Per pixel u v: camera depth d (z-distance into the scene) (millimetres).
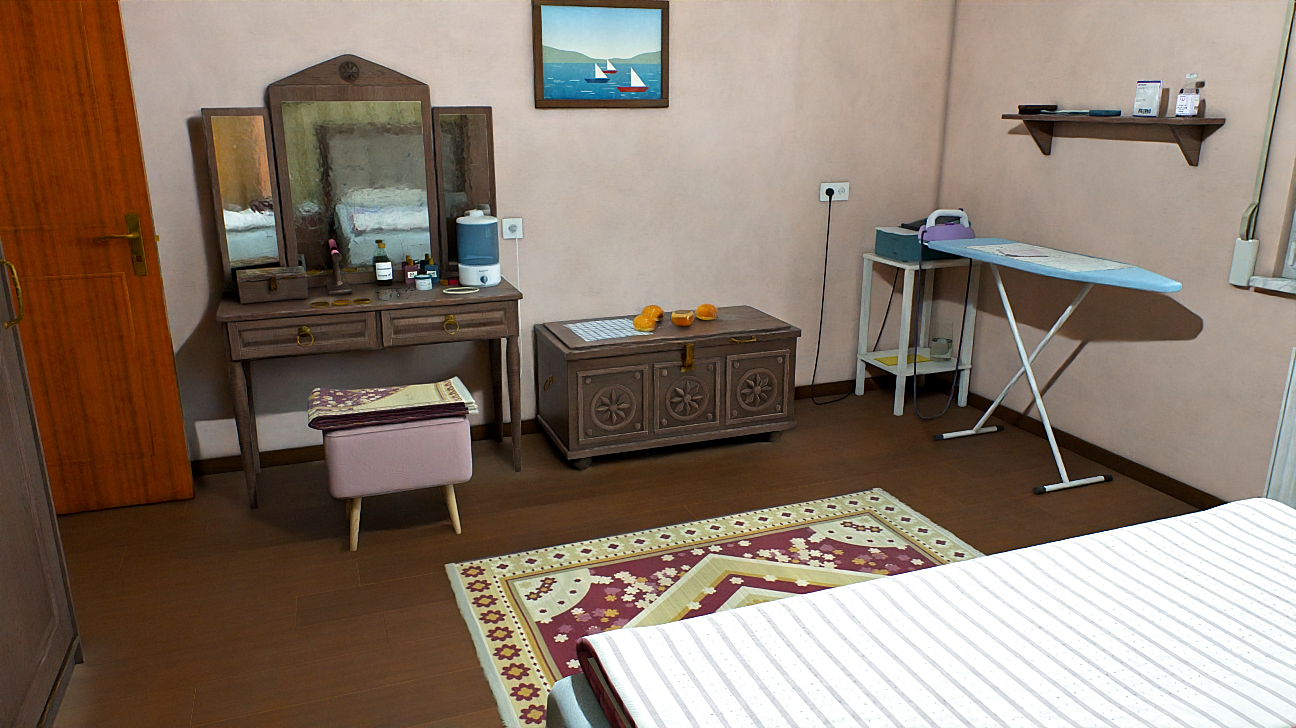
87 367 3330
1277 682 1343
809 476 3784
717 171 4261
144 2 3310
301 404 3879
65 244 3204
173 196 3506
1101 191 3767
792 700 1312
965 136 4492
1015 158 4196
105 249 3247
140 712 2340
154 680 2468
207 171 3524
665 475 3797
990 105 4311
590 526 3348
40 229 3166
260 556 3133
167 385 3432
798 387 4719
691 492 3633
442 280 3757
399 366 3982
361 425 3032
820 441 4167
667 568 3039
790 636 1466
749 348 3947
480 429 4173
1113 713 1281
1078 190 3877
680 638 1453
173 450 3501
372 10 3577
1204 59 3288
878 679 1359
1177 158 3428
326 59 3565
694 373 3885
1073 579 1638
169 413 3461
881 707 1297
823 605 1545
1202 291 3388
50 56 3045
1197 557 1716
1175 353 3520
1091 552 1726
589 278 4180
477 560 3086
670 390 3862
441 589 2921
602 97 3965
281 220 3661
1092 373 3906
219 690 2426
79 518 3418
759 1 4116
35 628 2207
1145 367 3653
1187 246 3426
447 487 3237
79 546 3205
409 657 2567
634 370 3775
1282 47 3012
